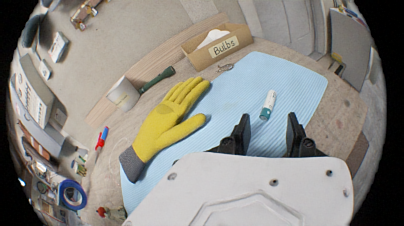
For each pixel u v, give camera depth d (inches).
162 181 2.05
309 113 4.57
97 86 17.27
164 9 13.19
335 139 2.93
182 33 15.76
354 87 15.36
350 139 2.14
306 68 6.10
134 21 13.06
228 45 11.45
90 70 14.99
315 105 4.53
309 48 28.16
